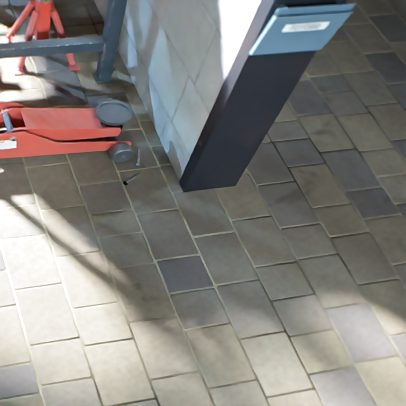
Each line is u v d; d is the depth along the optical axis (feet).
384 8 7.890
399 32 7.653
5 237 5.564
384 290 5.607
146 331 5.187
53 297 5.279
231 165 5.728
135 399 4.862
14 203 5.773
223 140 5.312
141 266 5.521
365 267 5.725
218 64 4.833
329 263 5.718
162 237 5.707
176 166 6.073
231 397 4.939
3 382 4.844
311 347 5.237
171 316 5.284
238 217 5.909
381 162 6.454
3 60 6.781
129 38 6.580
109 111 5.927
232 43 4.559
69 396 4.830
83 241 5.609
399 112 6.882
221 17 4.646
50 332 5.104
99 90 6.659
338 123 6.705
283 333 5.290
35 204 5.792
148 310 5.293
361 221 6.015
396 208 6.138
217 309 5.355
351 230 5.943
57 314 5.197
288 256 5.718
